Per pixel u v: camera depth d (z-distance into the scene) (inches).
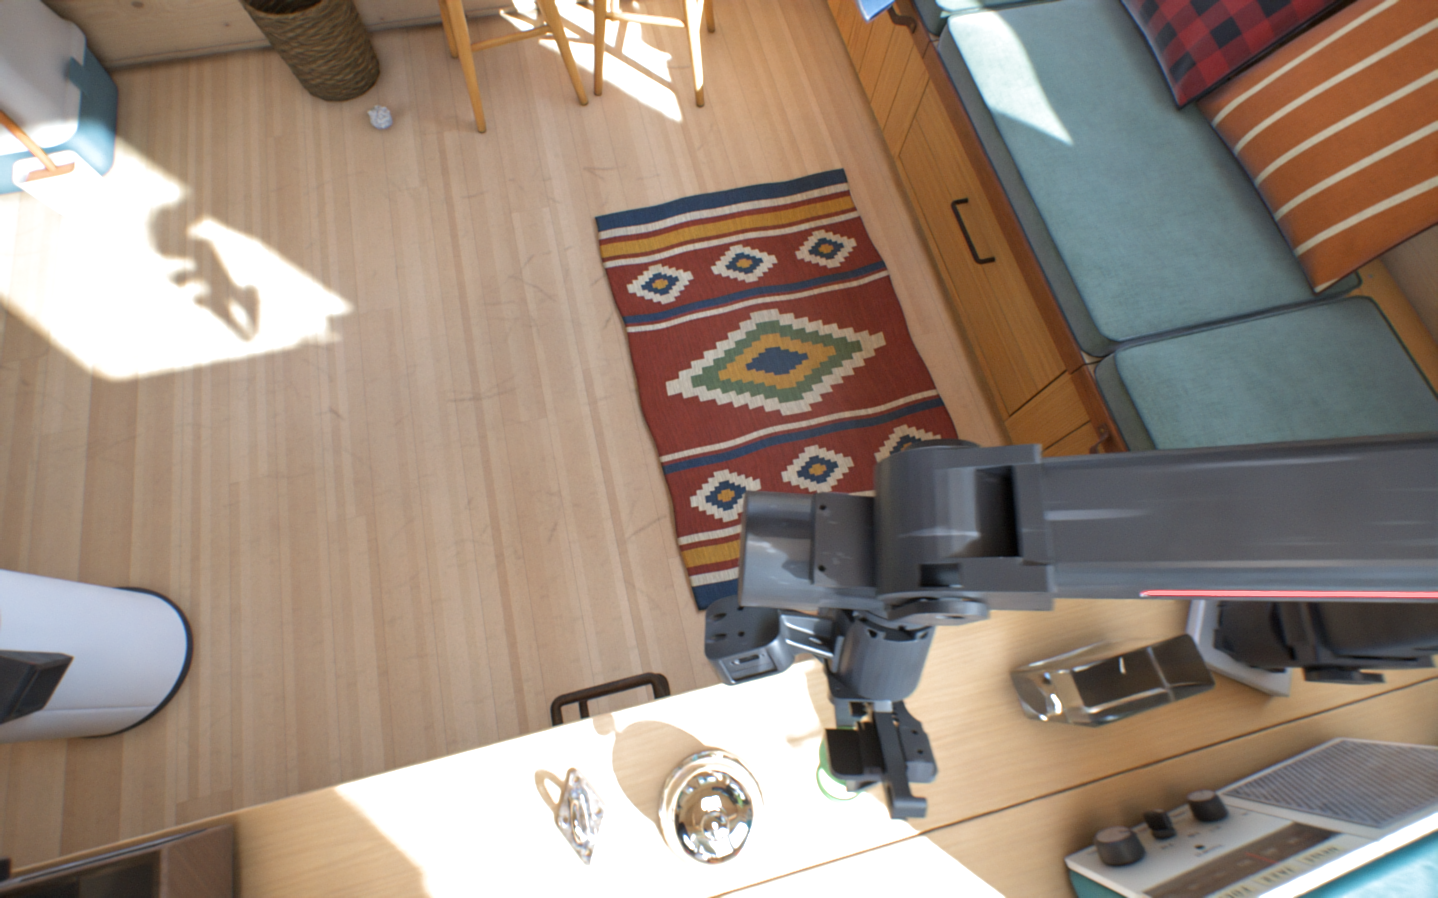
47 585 41.64
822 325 62.40
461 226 64.85
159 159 66.22
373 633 51.82
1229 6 45.25
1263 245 44.90
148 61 70.05
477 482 56.22
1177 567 9.20
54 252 62.21
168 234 63.33
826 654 15.07
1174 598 10.29
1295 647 18.48
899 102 62.38
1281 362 41.92
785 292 63.48
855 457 58.04
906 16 55.43
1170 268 44.06
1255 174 45.61
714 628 15.45
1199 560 9.11
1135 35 51.13
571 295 62.69
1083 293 43.53
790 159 69.14
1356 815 16.79
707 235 65.34
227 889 18.82
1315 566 8.59
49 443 56.00
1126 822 20.98
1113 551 9.57
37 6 59.90
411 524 54.81
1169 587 9.41
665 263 64.08
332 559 53.62
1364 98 40.60
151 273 61.84
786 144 69.79
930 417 59.49
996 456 10.48
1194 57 46.87
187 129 67.59
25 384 57.70
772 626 14.81
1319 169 42.17
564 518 55.45
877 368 61.07
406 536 54.46
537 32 62.55
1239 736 22.12
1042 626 22.95
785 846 20.41
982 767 21.37
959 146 54.30
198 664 50.60
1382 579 8.35
